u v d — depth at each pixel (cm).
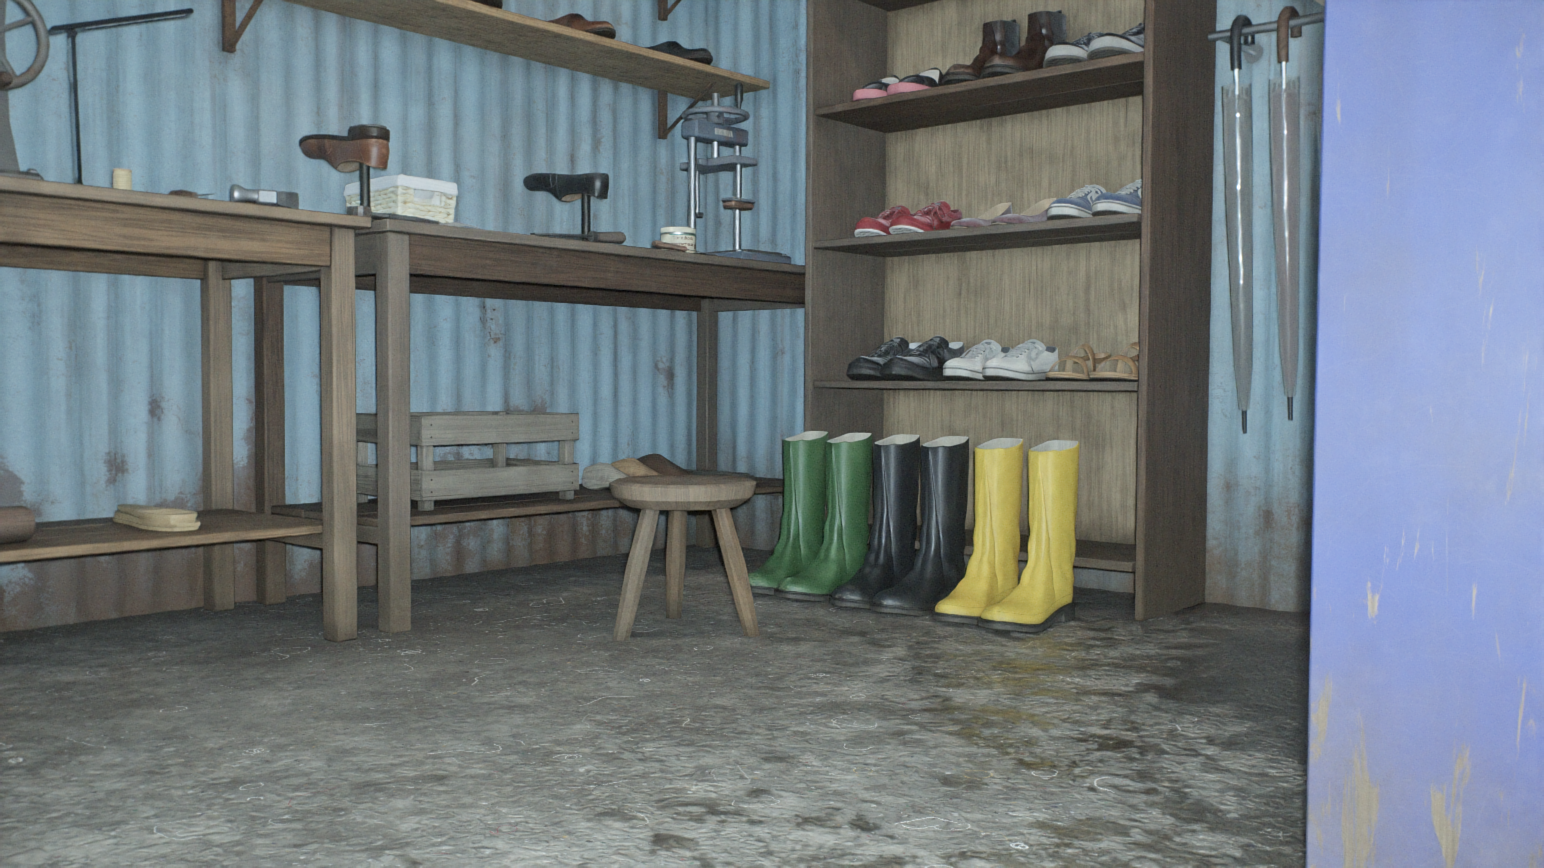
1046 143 319.6
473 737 181.2
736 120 358.7
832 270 335.6
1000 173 328.3
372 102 311.4
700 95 369.8
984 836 142.7
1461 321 112.6
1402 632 116.4
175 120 276.7
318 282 295.7
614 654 236.8
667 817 148.3
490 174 338.4
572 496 303.5
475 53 332.9
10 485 255.6
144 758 170.5
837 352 338.2
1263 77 287.0
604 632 257.6
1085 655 238.3
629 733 183.6
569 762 169.5
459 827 144.6
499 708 197.3
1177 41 276.7
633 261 300.1
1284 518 286.2
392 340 252.7
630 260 299.4
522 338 346.9
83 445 265.5
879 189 349.6
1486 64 110.9
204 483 278.7
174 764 167.9
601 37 328.7
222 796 155.1
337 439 244.6
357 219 243.8
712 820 147.4
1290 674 223.8
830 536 304.1
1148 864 134.7
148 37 272.3
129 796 155.0
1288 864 135.0
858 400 345.5
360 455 291.4
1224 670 226.5
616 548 375.2
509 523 346.4
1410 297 115.2
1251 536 291.2
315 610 280.6
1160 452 276.8
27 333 256.3
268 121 292.8
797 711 196.4
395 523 254.5
